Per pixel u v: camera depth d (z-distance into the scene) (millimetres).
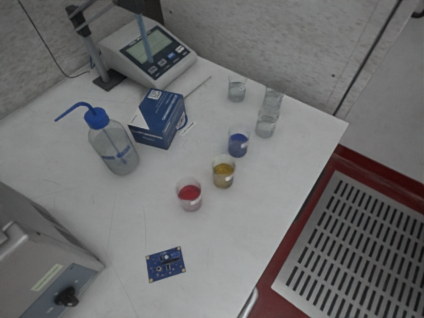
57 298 368
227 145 615
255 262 466
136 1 415
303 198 534
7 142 635
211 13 716
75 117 677
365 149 1493
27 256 284
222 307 428
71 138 638
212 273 458
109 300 438
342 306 1189
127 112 683
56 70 728
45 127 660
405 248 1326
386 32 498
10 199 354
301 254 1323
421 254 1307
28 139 639
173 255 465
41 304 349
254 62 745
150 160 596
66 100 713
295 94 737
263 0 599
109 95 720
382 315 1163
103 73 713
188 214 521
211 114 672
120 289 447
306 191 543
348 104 659
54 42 686
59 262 337
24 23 610
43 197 549
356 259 1299
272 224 505
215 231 500
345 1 500
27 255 283
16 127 662
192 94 715
